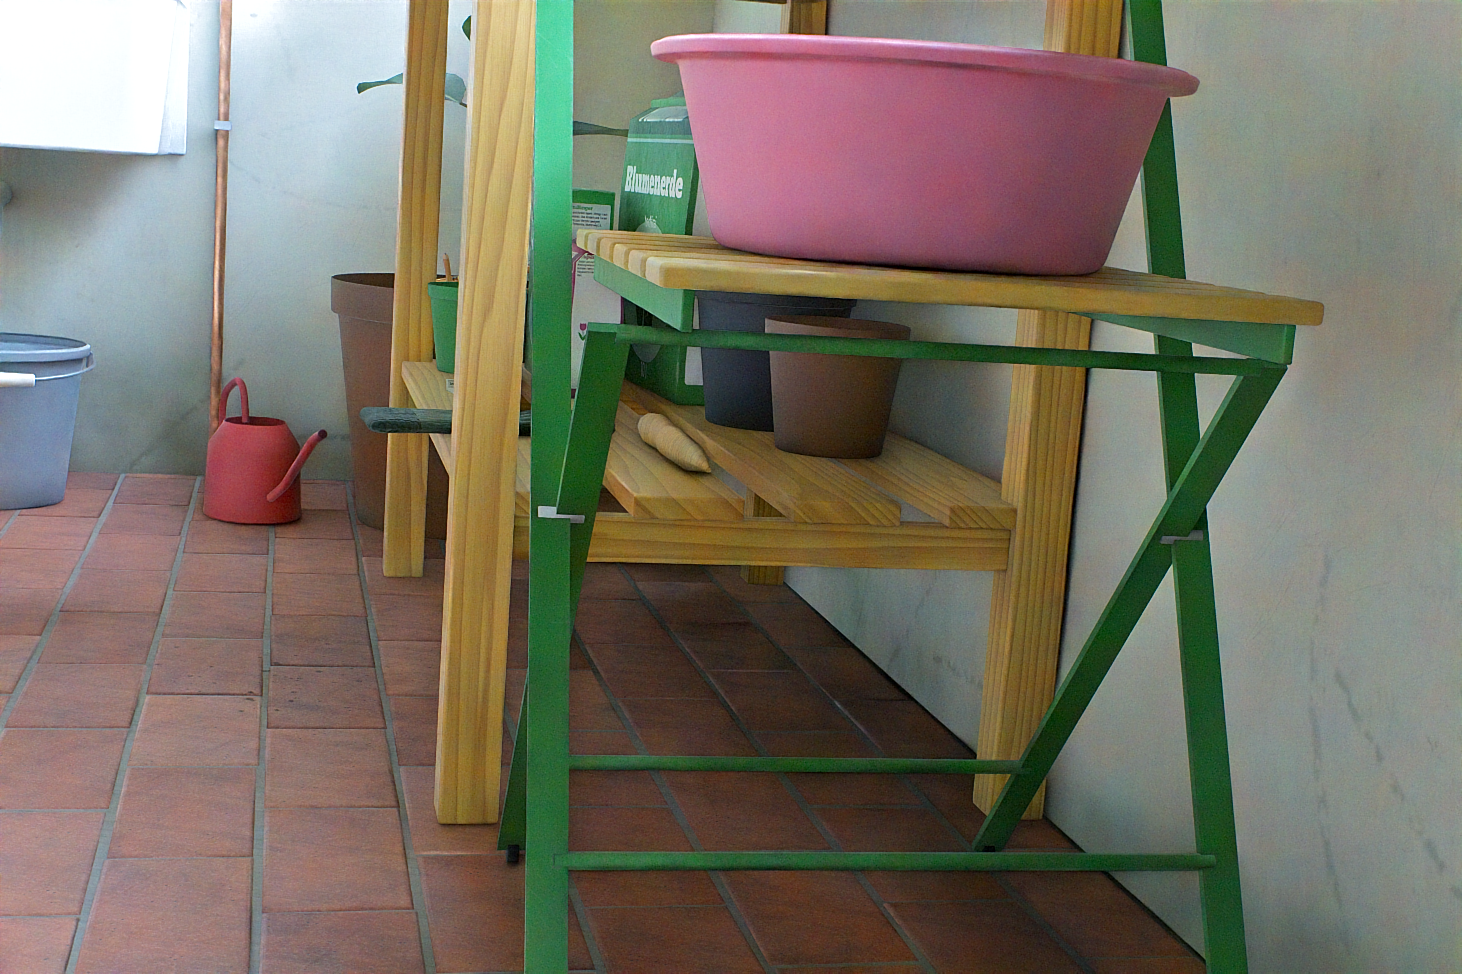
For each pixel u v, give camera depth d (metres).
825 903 1.360
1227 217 1.305
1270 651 1.230
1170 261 1.210
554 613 1.071
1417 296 1.084
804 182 0.990
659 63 2.911
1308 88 1.207
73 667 1.813
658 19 2.900
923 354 1.005
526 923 1.022
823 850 1.471
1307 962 1.174
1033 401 1.506
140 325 2.813
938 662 1.840
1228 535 1.289
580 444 1.039
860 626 2.087
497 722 1.456
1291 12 1.231
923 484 1.606
